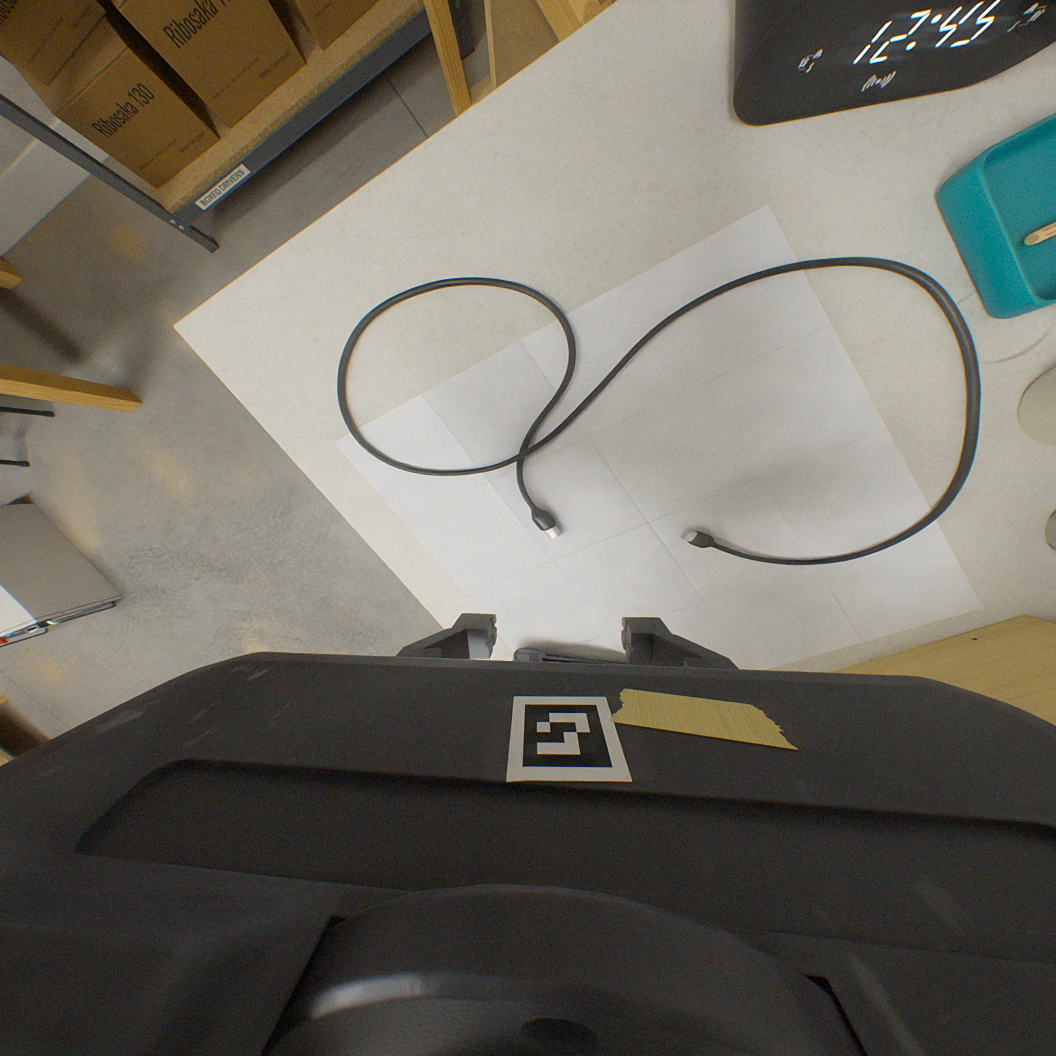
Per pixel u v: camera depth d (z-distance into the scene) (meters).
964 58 0.162
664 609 0.272
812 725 0.065
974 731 0.063
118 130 0.681
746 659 0.277
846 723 0.065
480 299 0.225
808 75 0.164
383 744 0.063
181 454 1.113
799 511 0.241
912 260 0.198
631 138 0.195
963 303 0.201
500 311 0.226
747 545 0.252
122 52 0.595
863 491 0.234
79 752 0.059
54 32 0.573
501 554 0.273
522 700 0.074
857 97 0.176
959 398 0.214
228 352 0.251
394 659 0.092
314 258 0.228
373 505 0.273
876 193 0.191
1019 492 0.225
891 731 0.063
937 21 0.147
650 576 0.266
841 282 0.204
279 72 0.699
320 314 0.238
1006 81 0.175
